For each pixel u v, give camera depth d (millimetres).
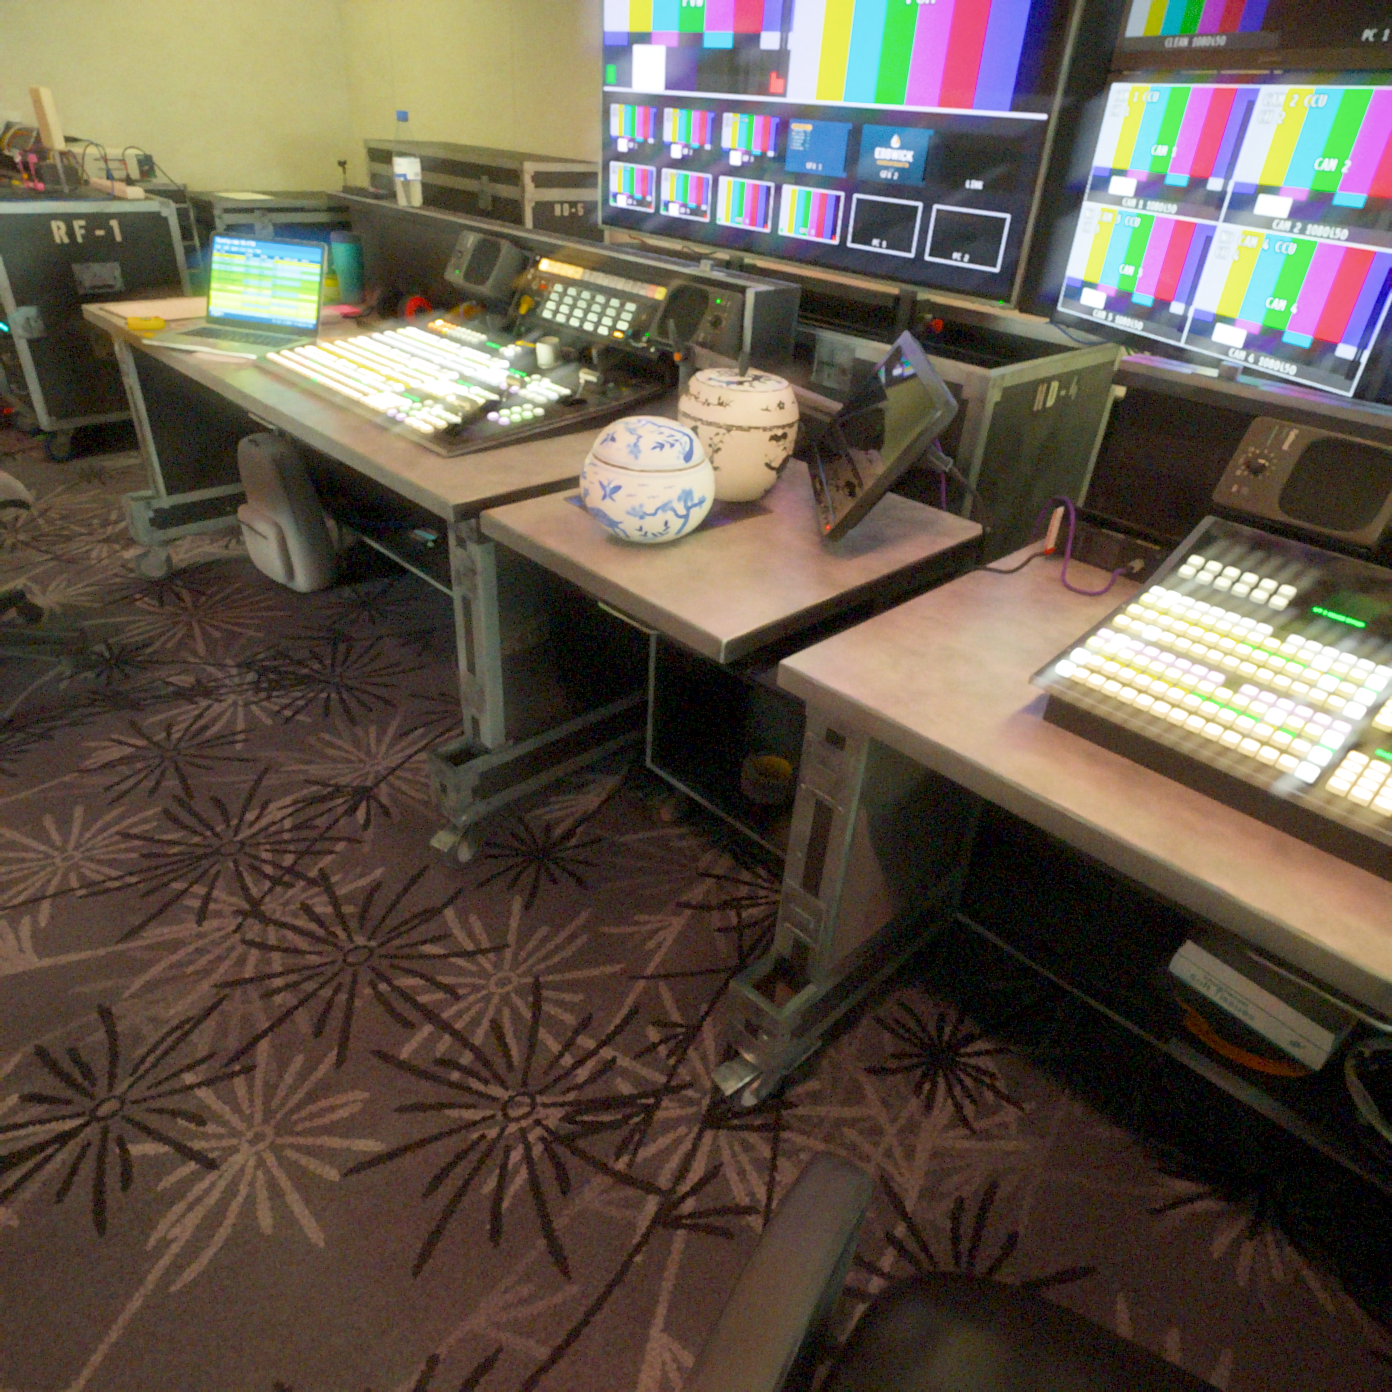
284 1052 1478
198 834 1887
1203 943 1519
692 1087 1472
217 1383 1100
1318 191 1274
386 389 1851
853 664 1096
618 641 1860
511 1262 1235
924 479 1783
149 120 5329
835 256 2058
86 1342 1127
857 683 1060
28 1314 1148
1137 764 958
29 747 2090
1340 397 1237
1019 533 1968
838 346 1814
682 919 1774
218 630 2580
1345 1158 1278
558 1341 1160
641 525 1283
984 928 1600
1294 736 888
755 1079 1404
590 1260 1243
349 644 2561
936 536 1454
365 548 3094
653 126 2294
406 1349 1142
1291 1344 1210
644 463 1253
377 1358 1132
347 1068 1461
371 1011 1554
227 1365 1116
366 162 5067
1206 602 1080
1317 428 1211
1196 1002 1477
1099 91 1595
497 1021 1553
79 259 3332
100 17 5002
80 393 3500
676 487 1265
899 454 1237
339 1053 1483
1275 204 1332
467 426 1666
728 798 1863
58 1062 1439
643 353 1913
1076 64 1606
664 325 1819
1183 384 1313
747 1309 555
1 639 2278
